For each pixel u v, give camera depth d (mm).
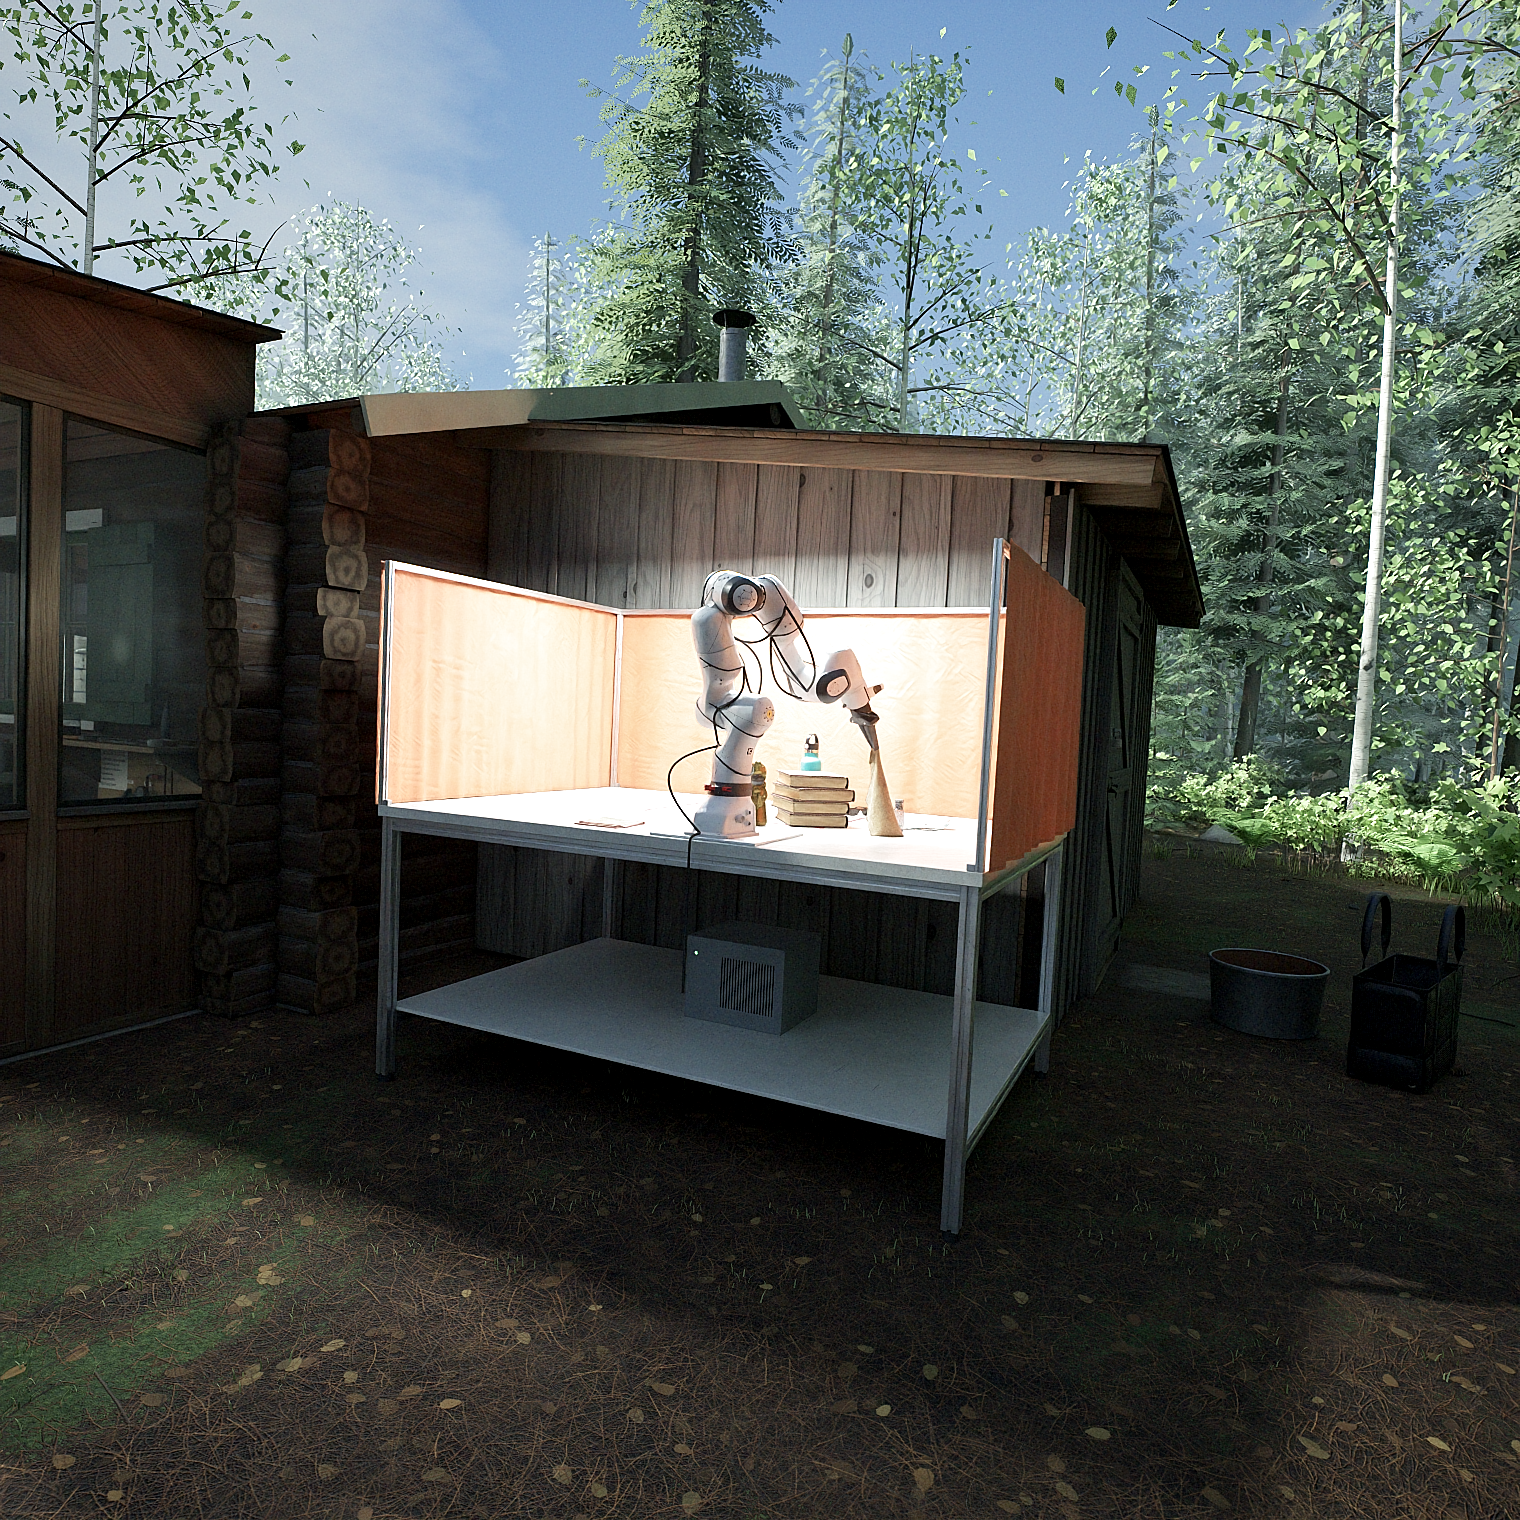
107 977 3406
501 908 4691
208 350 3584
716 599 2562
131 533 4007
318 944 3698
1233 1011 4081
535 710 3757
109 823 3375
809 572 3944
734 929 3265
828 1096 2550
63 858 3251
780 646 2719
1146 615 6299
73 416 3198
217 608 3587
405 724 3167
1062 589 2895
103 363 3259
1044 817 2898
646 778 4165
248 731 3614
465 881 4713
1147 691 6691
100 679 4143
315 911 3716
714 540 4133
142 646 3983
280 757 3743
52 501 3146
